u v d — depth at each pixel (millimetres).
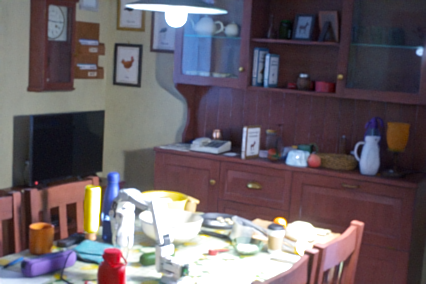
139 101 5126
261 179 4222
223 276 2270
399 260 3873
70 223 4527
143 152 5152
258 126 4315
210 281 2227
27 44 4475
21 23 4406
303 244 2596
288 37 4446
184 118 4962
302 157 4145
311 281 2076
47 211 2756
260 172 4217
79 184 2908
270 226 2596
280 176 4160
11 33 4341
